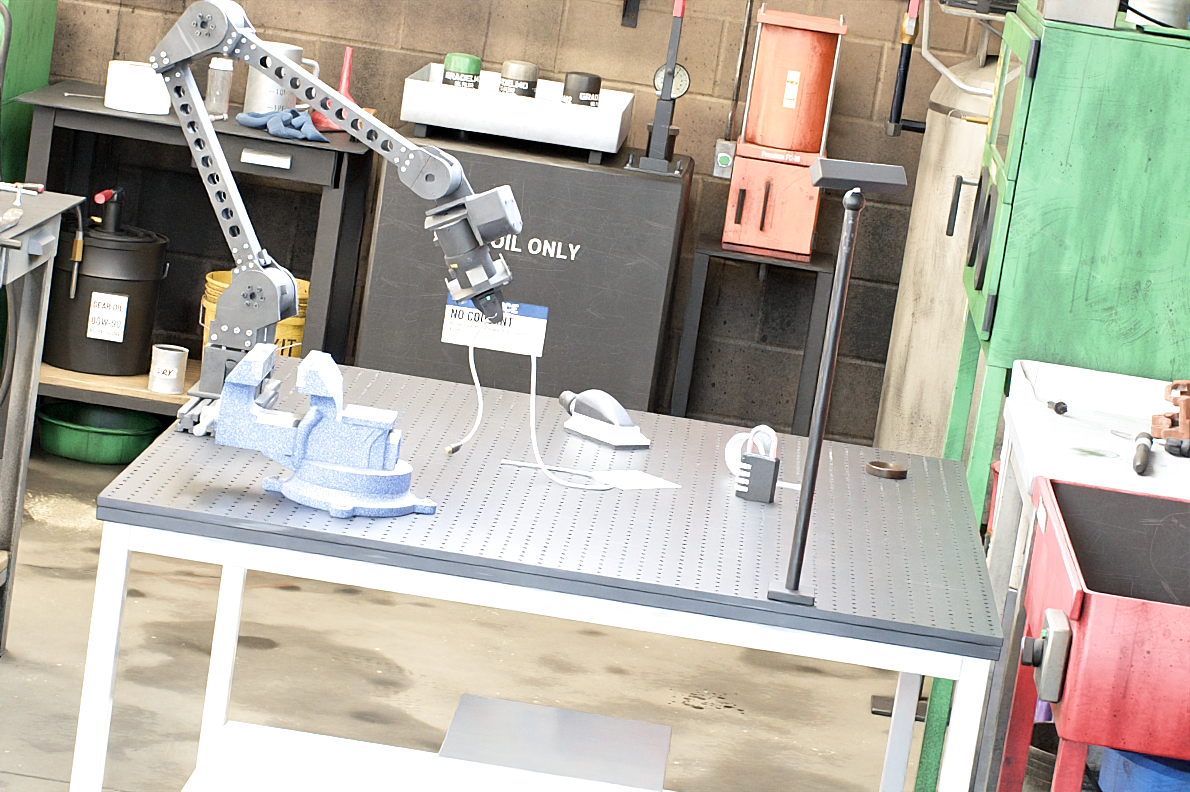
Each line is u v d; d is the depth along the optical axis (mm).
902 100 8369
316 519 4580
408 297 8477
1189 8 6984
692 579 4559
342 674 7121
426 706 6976
